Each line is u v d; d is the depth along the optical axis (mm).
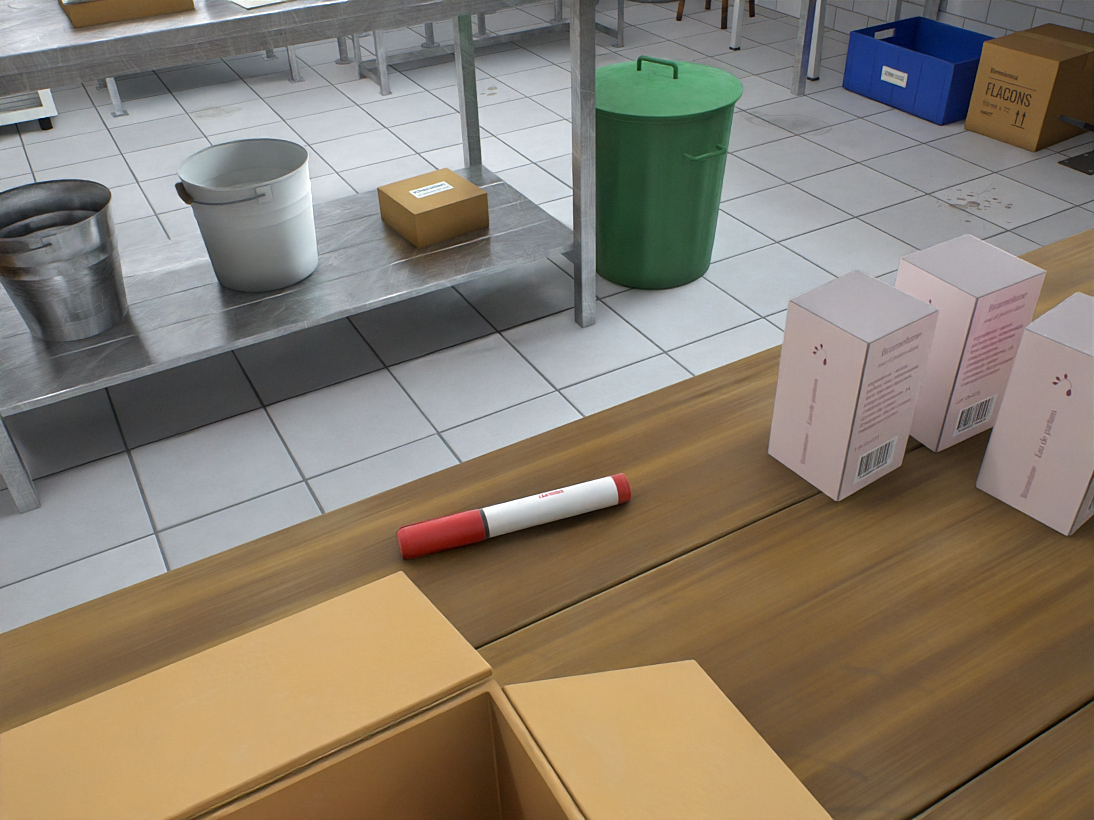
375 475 1992
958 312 544
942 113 3406
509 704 316
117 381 1930
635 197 2401
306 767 299
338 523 562
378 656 343
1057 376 500
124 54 1577
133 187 3229
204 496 1955
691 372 2257
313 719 314
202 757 307
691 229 2473
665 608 502
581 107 2089
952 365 561
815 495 569
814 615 495
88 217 2101
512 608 505
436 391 2225
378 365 2319
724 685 462
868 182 3076
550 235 2358
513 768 325
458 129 3567
